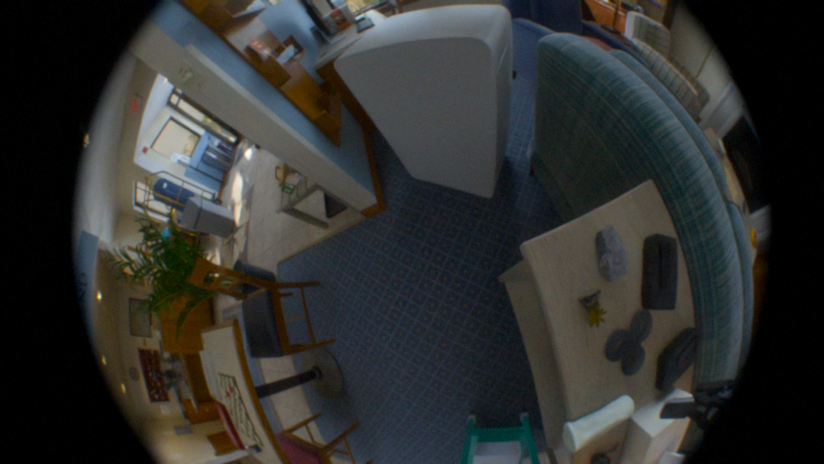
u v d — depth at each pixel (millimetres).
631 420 91
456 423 788
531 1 519
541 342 657
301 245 1439
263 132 487
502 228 1015
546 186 821
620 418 92
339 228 1343
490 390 803
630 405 96
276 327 771
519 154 1084
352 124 1237
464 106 506
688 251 128
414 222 1179
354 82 539
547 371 608
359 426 921
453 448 729
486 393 804
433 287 1048
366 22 840
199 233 2315
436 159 899
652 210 183
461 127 608
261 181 2023
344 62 447
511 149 1108
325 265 1308
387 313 1086
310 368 1061
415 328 1017
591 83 243
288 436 616
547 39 282
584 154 413
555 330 208
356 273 1213
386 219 1243
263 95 425
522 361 802
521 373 783
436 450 748
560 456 481
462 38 287
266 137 511
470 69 367
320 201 1487
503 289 936
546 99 449
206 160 2346
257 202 1918
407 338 1014
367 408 951
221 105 309
